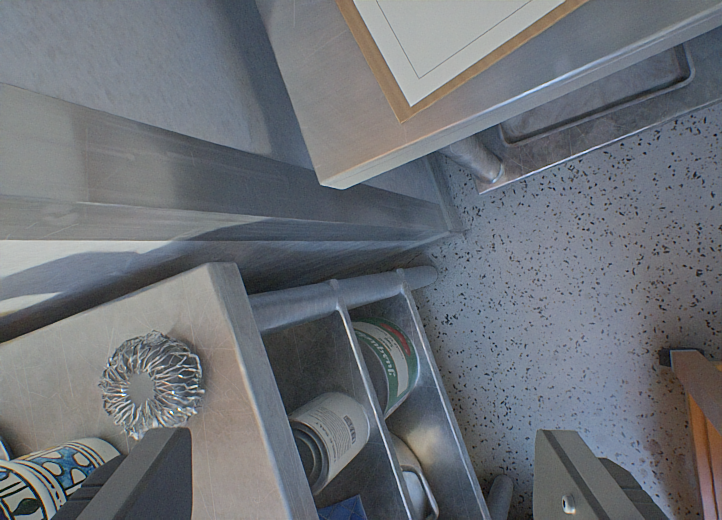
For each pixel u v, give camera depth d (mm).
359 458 756
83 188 303
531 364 1280
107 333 484
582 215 1240
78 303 578
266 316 582
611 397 1240
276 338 782
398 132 417
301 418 649
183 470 124
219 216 417
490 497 1189
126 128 350
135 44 393
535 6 385
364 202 717
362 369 753
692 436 1014
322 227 608
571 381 1260
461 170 1305
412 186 997
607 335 1236
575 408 1260
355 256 1033
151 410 439
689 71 942
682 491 1213
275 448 456
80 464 446
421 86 407
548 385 1273
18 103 287
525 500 1297
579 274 1246
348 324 759
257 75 555
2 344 513
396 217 830
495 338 1299
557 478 116
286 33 437
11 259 364
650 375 1218
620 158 1217
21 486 399
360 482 757
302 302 661
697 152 1180
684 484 1211
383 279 953
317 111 433
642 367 1221
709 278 1183
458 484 1029
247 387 453
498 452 1308
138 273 530
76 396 494
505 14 390
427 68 405
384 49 413
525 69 392
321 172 434
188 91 432
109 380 444
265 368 479
